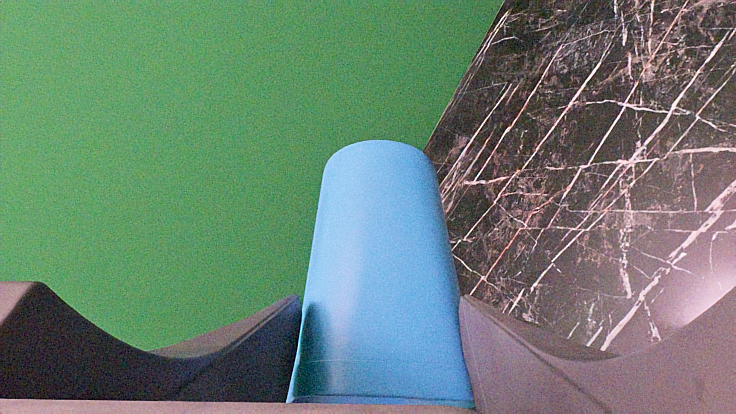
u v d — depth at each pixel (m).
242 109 0.425
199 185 0.430
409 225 0.163
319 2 0.426
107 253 0.409
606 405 0.061
